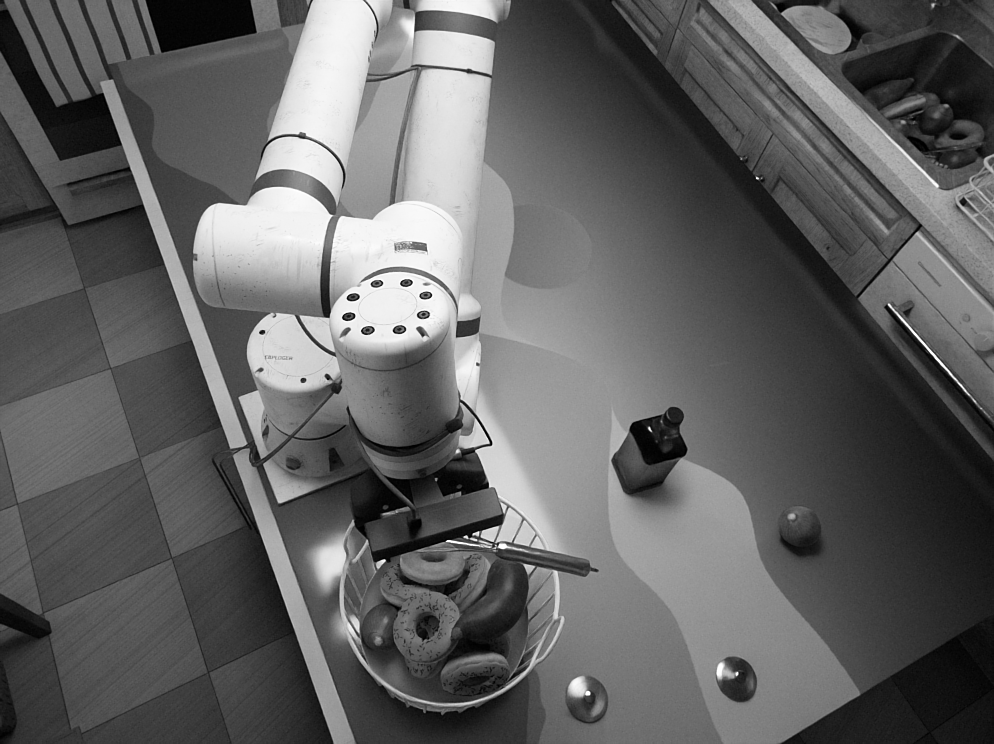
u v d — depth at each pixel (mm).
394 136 1794
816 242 1901
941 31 1857
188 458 2092
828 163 1788
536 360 1526
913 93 1890
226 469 2087
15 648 1820
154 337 2267
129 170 2295
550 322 1575
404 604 1164
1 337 2219
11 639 1829
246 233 697
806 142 1824
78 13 1802
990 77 1819
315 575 1276
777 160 1917
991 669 1897
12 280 2317
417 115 1088
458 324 1146
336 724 1171
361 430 677
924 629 1330
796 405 1532
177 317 2308
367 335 599
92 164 2228
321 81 839
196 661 1842
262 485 1348
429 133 1082
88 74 1933
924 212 1569
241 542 1992
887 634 1320
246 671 1841
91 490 2023
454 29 1043
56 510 1989
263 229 700
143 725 1765
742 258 1710
